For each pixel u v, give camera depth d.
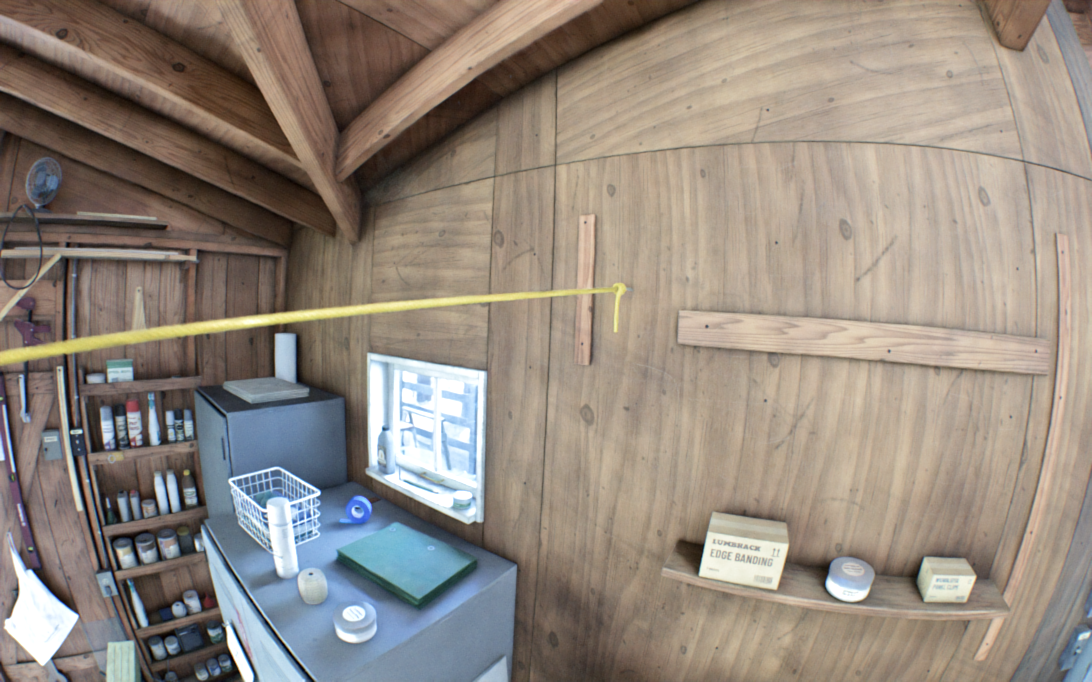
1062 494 0.272
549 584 1.092
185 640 1.418
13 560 0.720
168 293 1.562
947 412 0.517
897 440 0.588
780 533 0.669
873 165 0.599
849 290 0.654
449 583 1.016
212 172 1.220
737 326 0.786
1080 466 0.238
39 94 0.576
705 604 0.827
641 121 0.907
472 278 1.233
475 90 1.095
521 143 1.117
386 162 1.389
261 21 0.519
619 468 0.969
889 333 0.591
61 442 1.046
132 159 1.236
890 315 0.601
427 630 0.850
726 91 0.778
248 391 1.462
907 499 0.563
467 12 0.794
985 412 0.455
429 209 1.342
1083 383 0.254
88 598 1.089
